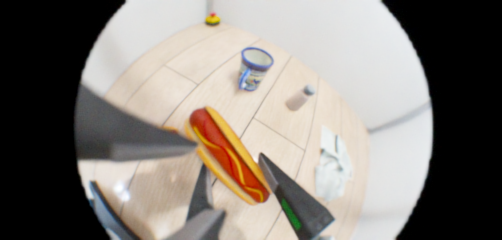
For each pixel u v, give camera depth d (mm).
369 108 448
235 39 424
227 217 206
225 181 100
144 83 239
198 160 233
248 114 309
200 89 292
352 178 362
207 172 98
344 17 196
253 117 310
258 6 327
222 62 349
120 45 128
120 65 183
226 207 214
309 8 247
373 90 355
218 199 216
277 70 415
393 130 343
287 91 387
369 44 211
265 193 119
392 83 234
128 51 184
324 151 316
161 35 289
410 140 186
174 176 203
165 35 309
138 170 171
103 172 105
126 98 203
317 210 62
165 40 318
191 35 366
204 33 392
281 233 218
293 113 359
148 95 235
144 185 165
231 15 411
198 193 74
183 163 220
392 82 231
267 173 109
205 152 95
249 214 222
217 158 99
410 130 196
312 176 303
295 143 323
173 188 192
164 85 261
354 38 243
